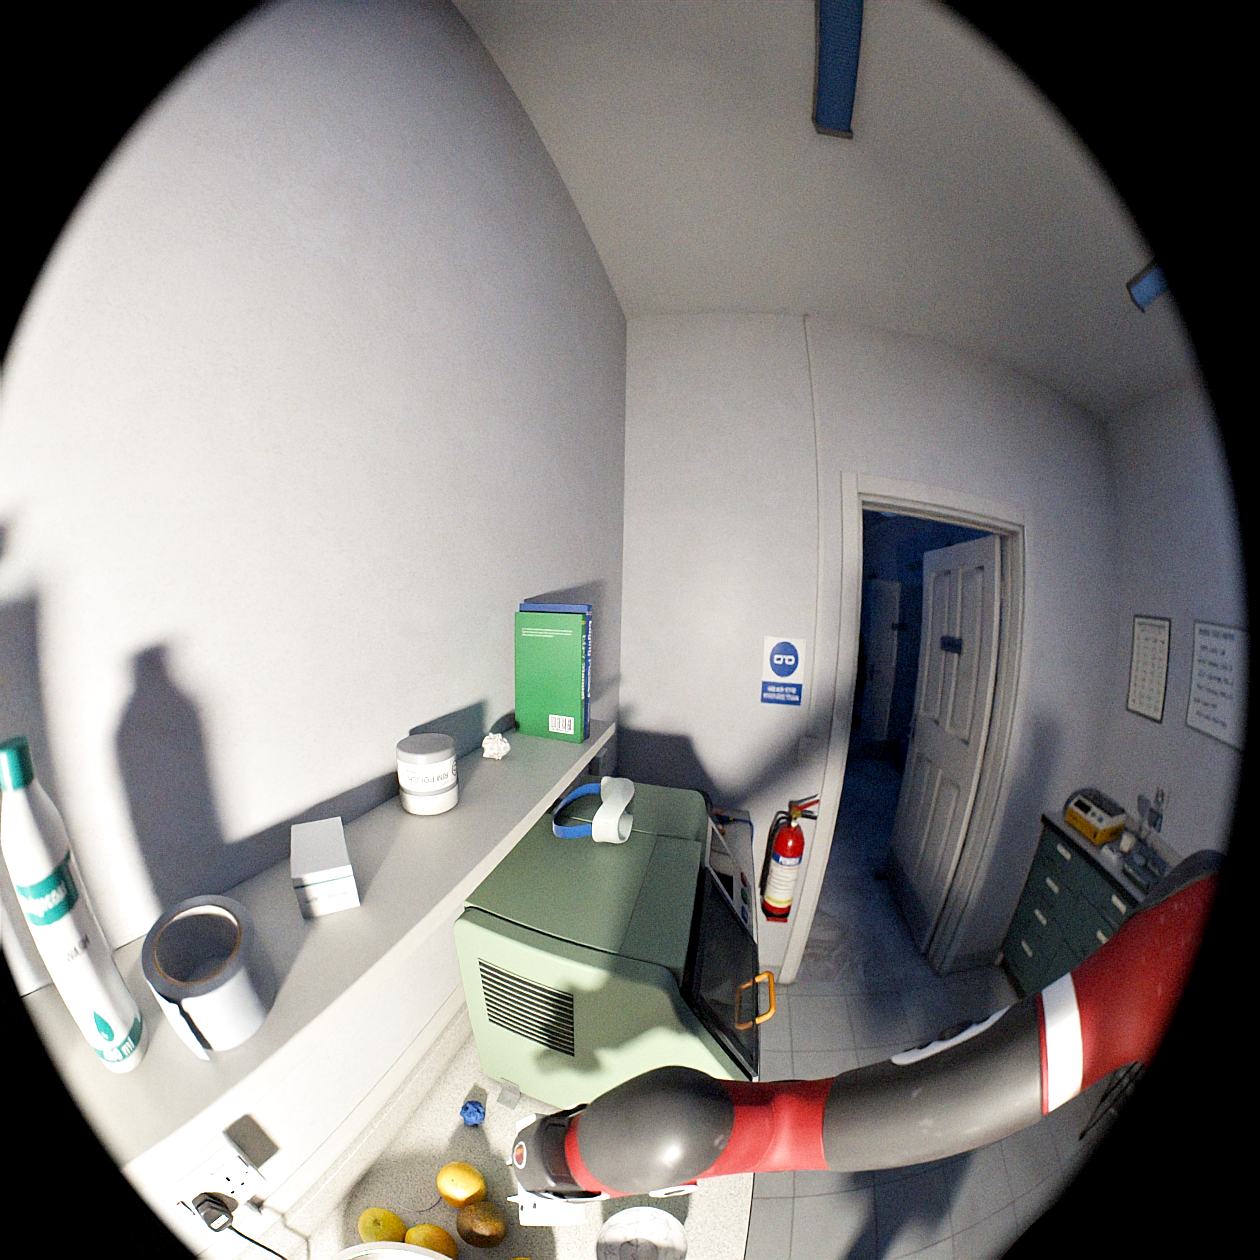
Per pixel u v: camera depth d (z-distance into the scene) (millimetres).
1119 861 471
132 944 111
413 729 542
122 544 142
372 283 352
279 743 324
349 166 238
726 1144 166
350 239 294
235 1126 131
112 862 116
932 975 1307
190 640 222
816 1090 201
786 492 1433
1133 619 662
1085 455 797
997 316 733
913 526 4428
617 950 444
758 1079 513
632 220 959
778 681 1515
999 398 1007
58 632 81
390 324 403
